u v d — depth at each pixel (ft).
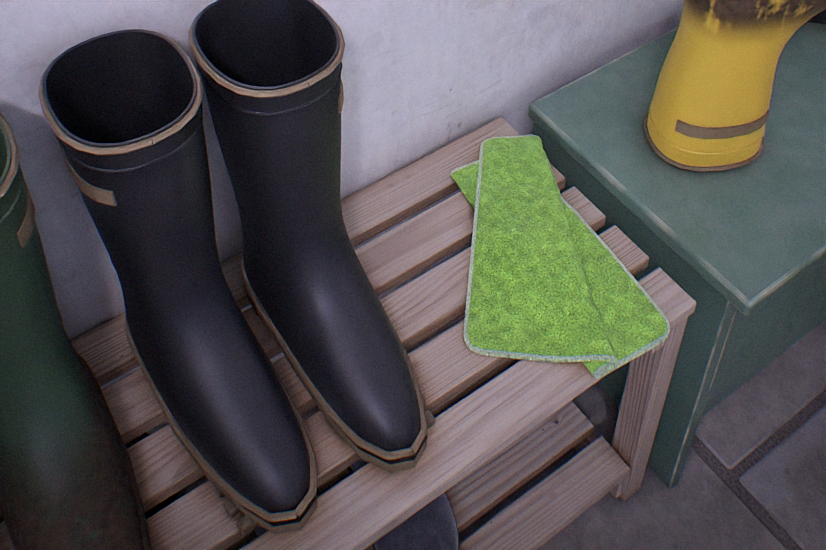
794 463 4.373
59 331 2.674
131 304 2.928
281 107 2.594
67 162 2.565
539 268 3.468
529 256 3.501
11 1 2.539
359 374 2.925
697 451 4.423
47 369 2.627
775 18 3.344
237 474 2.748
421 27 3.565
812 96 4.077
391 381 2.932
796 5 3.320
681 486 4.289
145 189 2.509
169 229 2.643
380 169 3.861
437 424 3.059
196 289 2.839
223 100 2.638
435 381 3.173
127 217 2.562
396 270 3.511
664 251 3.652
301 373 3.064
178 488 2.936
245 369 2.875
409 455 2.867
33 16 2.599
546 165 3.837
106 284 3.282
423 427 2.924
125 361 3.222
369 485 2.908
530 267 3.470
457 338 3.297
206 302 2.879
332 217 3.010
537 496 3.945
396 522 2.854
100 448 2.695
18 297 2.428
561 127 3.924
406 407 2.905
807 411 4.577
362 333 2.991
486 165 3.856
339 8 3.264
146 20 2.823
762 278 3.363
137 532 2.633
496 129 4.068
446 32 3.665
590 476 4.010
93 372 3.189
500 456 4.073
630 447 3.993
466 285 3.463
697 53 3.476
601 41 4.345
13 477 2.606
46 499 2.571
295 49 2.991
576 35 4.200
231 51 2.944
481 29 3.783
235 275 3.489
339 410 2.927
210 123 3.184
